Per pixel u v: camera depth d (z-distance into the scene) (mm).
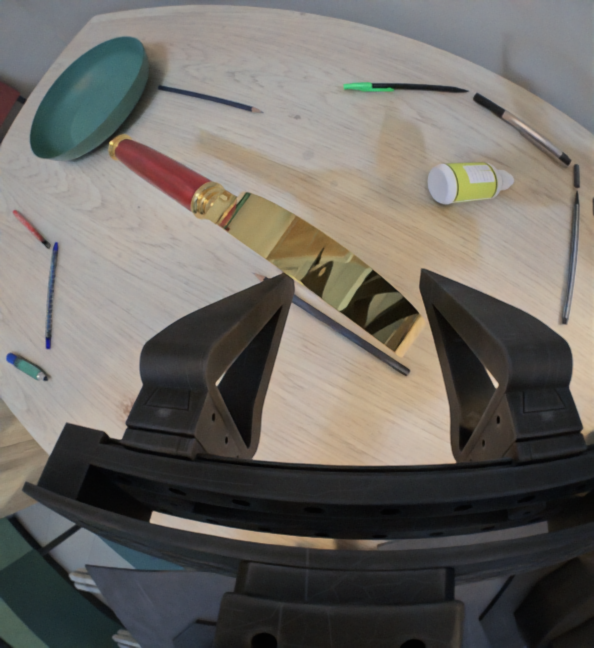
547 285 285
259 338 126
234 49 362
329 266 113
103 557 1204
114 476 70
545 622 167
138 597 315
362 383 316
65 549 1257
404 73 319
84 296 380
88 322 377
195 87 368
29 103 451
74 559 1245
